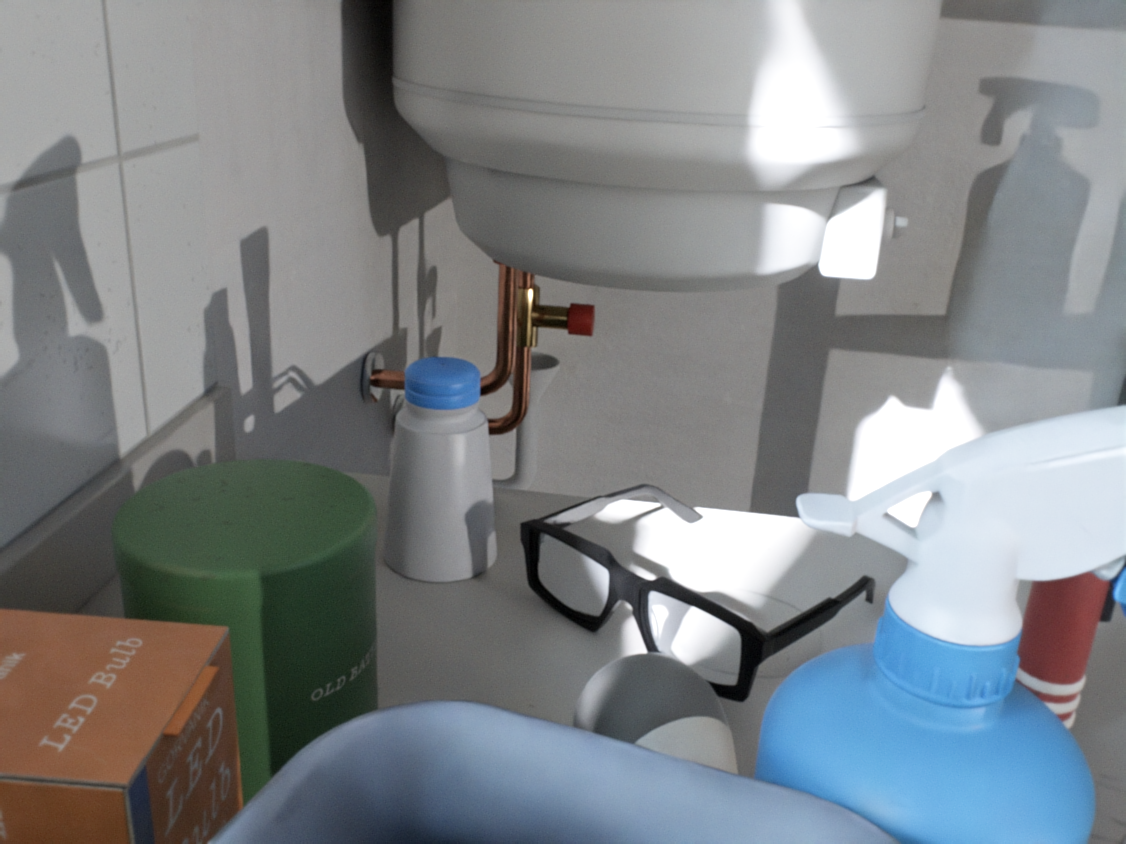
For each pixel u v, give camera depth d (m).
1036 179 1.241
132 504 0.385
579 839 0.225
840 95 0.749
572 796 0.226
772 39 0.713
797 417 1.384
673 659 0.409
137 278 0.557
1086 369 1.314
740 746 0.449
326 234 0.862
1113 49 1.181
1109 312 1.286
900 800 0.233
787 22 0.711
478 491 0.553
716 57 0.711
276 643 0.361
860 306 1.321
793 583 0.577
